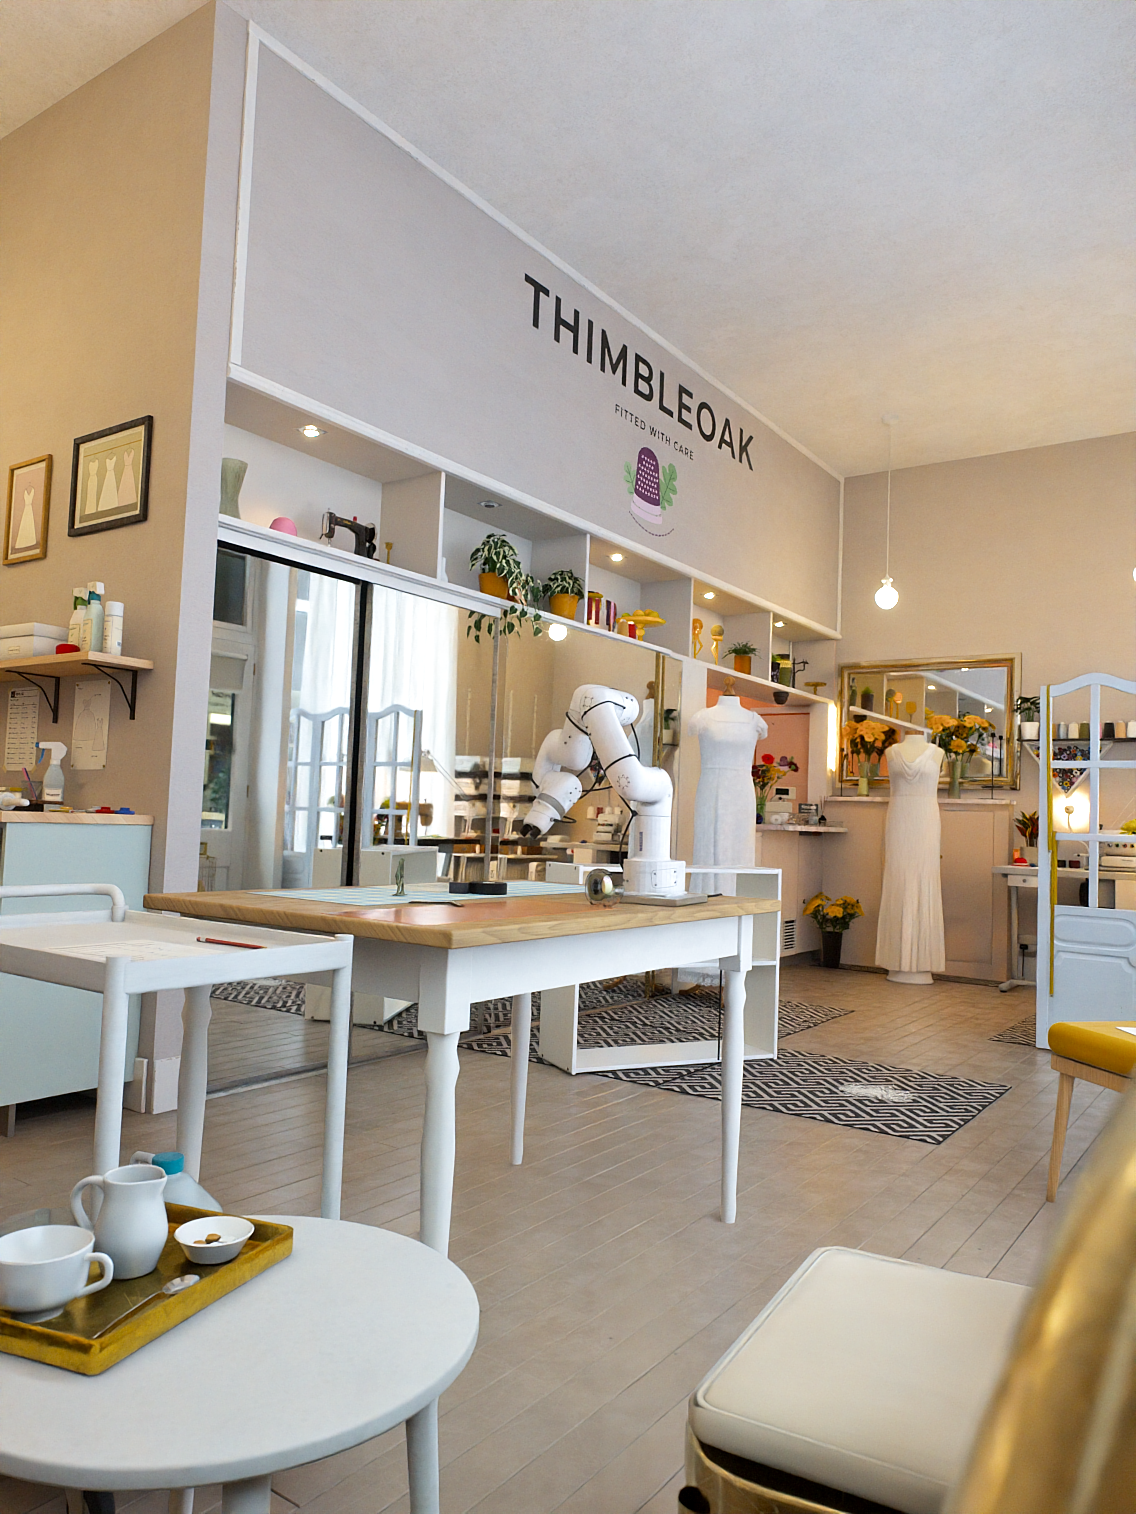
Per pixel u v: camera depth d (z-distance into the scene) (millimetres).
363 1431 885
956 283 5036
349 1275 1163
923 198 4371
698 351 5863
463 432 4405
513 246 4680
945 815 7138
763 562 6762
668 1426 1658
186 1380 939
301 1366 969
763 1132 3274
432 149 4171
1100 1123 3521
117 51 3692
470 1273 2185
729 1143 2519
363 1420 887
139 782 3371
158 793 3309
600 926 1942
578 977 1989
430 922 1724
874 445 7192
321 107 3784
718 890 5566
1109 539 6812
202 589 3377
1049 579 7003
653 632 6168
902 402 6455
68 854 3093
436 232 4273
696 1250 2347
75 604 3506
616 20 3463
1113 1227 178
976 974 6953
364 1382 946
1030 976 6891
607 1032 4702
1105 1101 3820
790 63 3628
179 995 3306
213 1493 1455
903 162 4141
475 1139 3092
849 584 7792
